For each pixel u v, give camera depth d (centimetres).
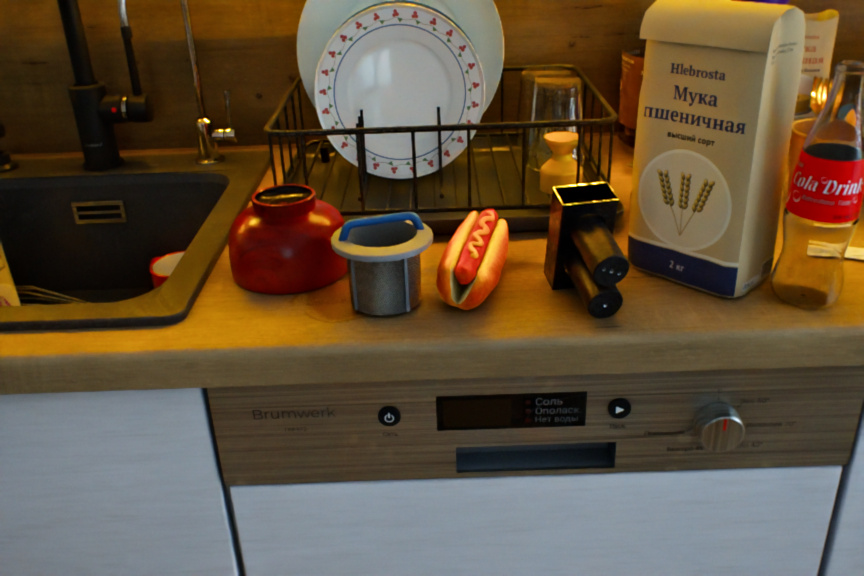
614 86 118.5
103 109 109.0
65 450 76.0
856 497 79.3
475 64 94.2
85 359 69.3
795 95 69.7
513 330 70.2
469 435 75.3
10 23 114.0
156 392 73.3
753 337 68.7
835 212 66.9
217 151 113.2
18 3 112.8
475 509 79.5
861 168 65.9
